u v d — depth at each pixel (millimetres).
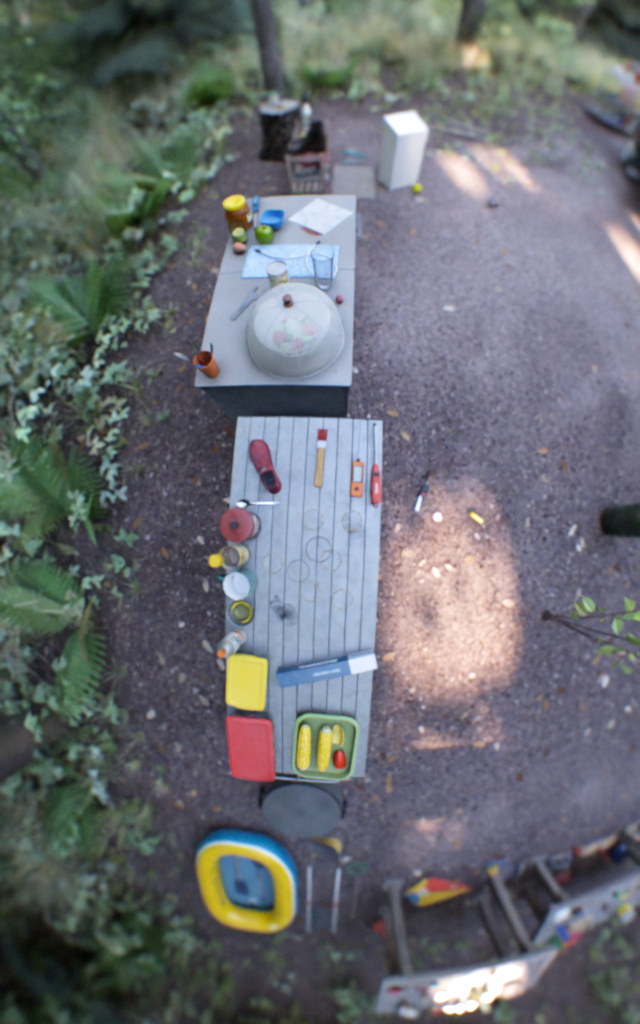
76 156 1835
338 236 996
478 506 1701
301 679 813
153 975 913
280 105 1582
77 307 1668
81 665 1383
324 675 814
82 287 1625
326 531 904
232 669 807
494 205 1939
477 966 710
